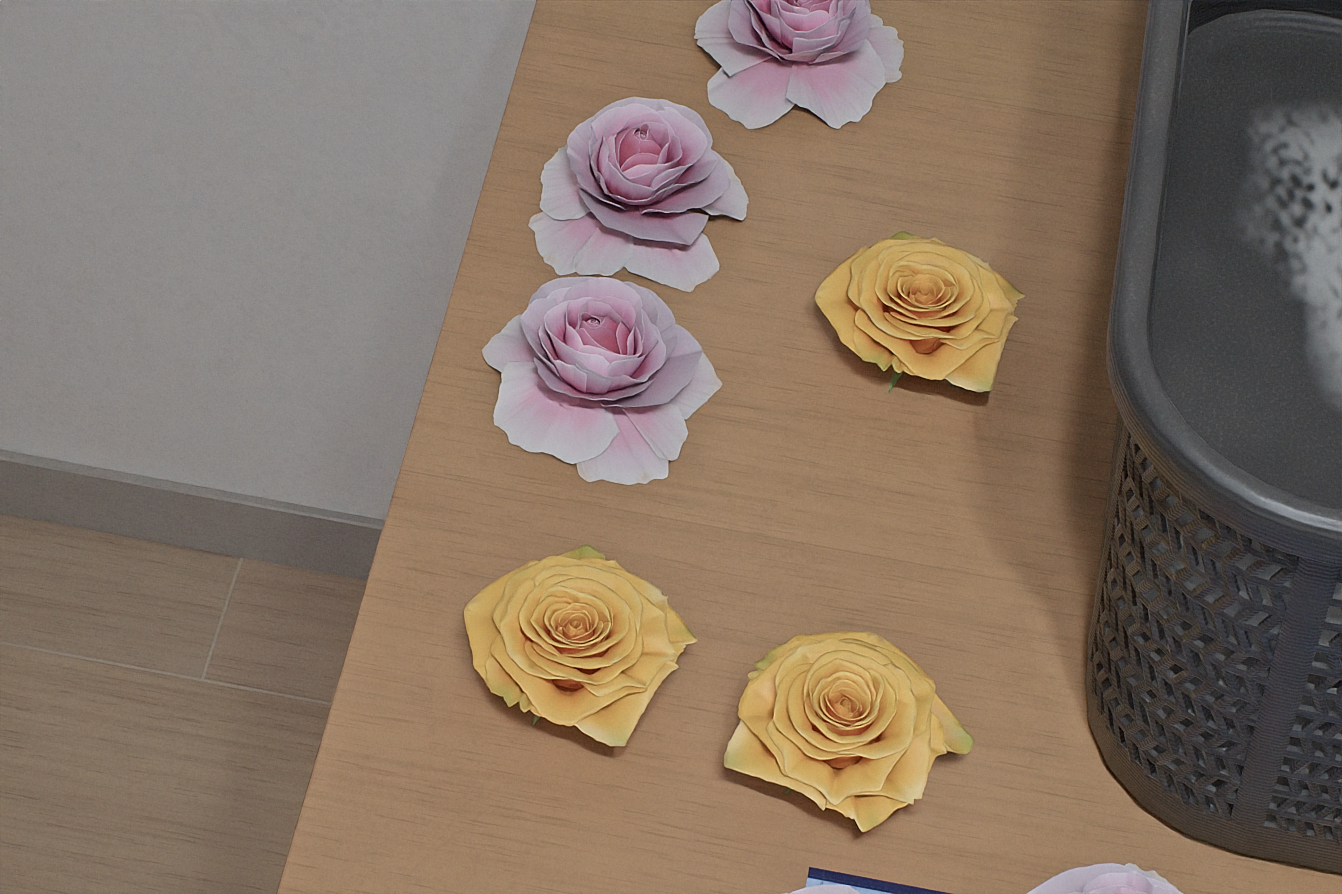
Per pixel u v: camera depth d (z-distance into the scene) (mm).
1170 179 1490
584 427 1359
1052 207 1479
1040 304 1438
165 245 2004
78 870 2074
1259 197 1486
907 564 1335
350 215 1949
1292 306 1442
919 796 1221
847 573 1329
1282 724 1150
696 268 1433
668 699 1280
